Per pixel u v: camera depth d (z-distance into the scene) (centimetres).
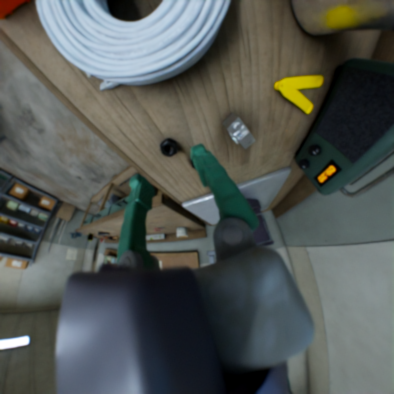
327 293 14.9
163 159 19.9
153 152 17.9
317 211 26.4
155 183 26.6
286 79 6.7
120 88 7.4
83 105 6.9
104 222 54.6
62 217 134.7
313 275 25.9
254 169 25.7
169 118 12.9
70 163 78.9
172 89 9.2
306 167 16.0
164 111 11.8
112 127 11.5
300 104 8.9
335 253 16.3
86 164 90.4
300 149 18.8
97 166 99.2
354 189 10.4
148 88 8.5
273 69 6.3
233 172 26.2
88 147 73.4
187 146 18.0
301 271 36.1
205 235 87.1
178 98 10.4
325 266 19.9
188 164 22.2
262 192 35.5
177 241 96.6
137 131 13.5
